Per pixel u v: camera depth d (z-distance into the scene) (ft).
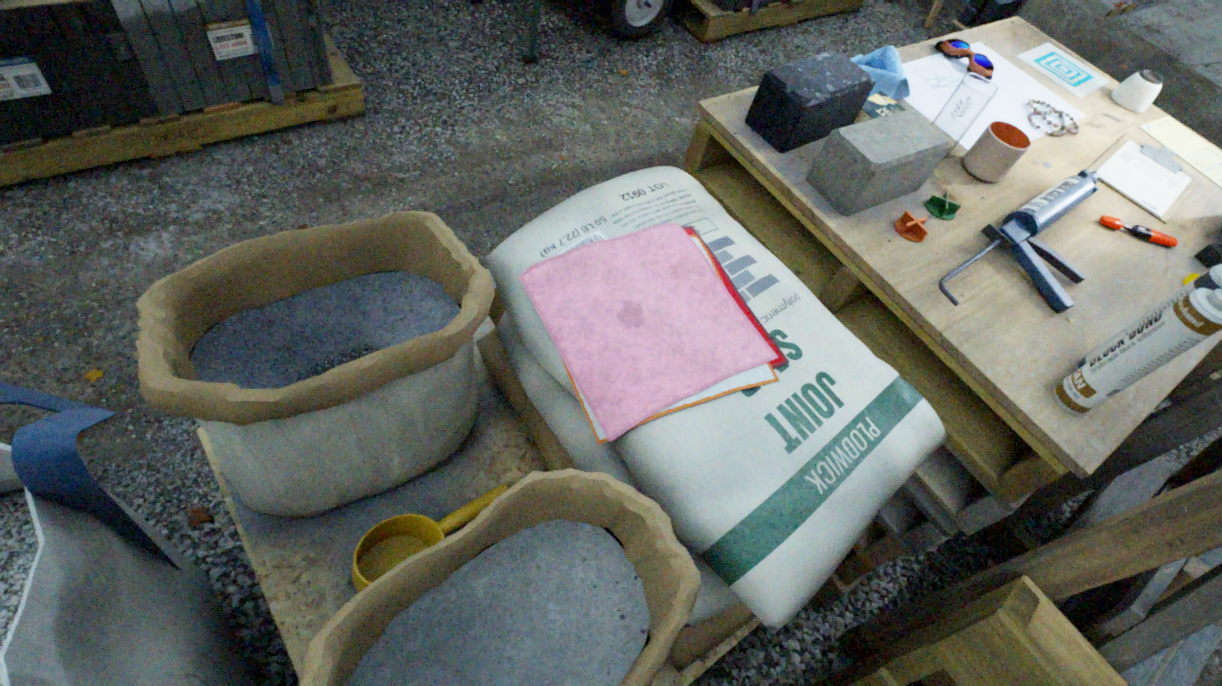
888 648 3.538
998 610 2.832
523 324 2.624
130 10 4.994
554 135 7.263
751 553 2.165
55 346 4.701
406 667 2.007
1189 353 3.254
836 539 2.244
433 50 7.777
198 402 1.969
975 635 2.889
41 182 5.535
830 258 3.760
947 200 3.502
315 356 2.667
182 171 5.901
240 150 6.197
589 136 7.376
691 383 2.428
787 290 2.813
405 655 2.008
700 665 2.871
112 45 5.067
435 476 3.135
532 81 7.809
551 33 8.482
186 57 5.463
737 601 2.521
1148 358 2.510
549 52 8.224
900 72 4.089
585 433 2.683
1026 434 2.835
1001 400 2.869
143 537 2.575
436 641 2.087
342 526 2.916
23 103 5.043
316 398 2.077
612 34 8.812
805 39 9.839
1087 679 2.914
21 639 1.664
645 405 2.385
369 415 2.403
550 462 3.067
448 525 2.858
